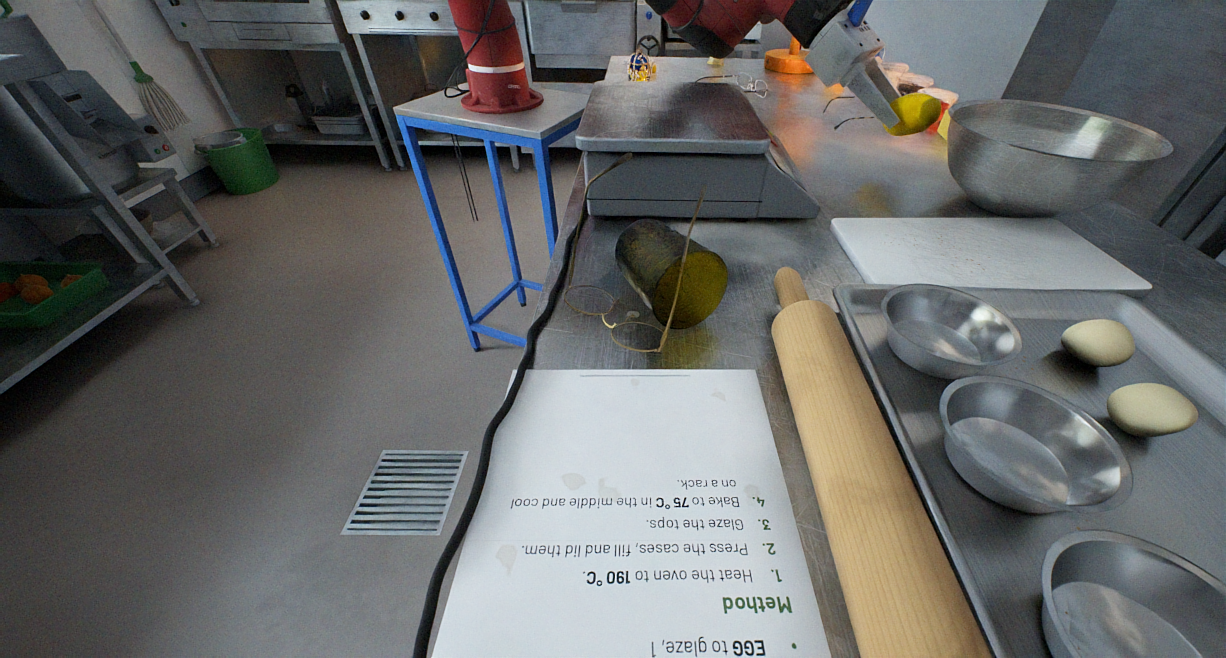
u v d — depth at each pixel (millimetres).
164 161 2418
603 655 239
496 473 318
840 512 258
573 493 307
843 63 676
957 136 597
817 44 684
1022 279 489
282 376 1601
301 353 1687
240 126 2755
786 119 930
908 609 211
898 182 703
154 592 1082
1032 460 328
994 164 559
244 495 1268
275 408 1495
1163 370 404
